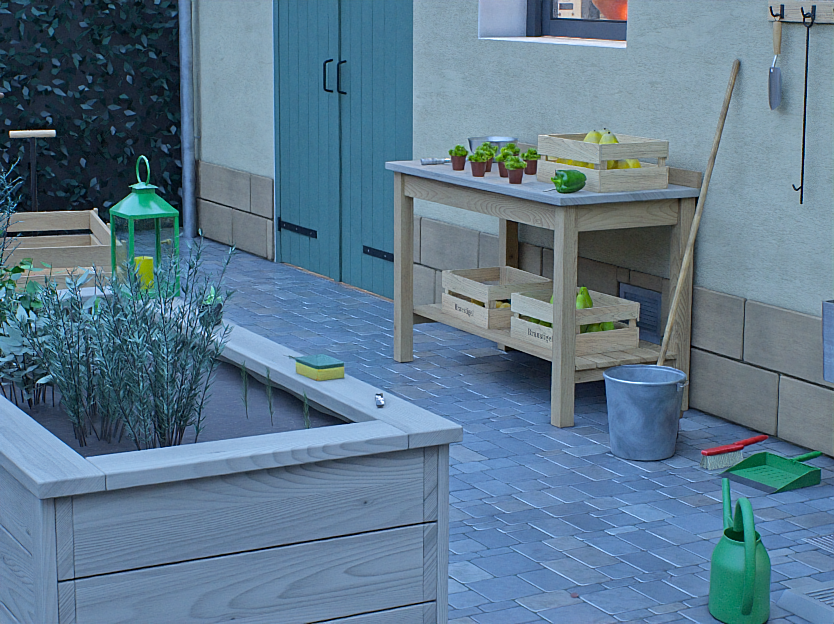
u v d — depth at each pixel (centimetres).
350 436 305.6
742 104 610.3
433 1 795.5
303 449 298.6
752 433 615.9
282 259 970.5
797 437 596.8
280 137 959.0
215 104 1034.6
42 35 1047.5
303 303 855.3
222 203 1033.2
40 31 1040.6
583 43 702.9
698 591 457.5
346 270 900.5
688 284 638.2
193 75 1061.5
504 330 680.9
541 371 711.5
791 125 588.8
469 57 771.5
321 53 904.9
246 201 1001.3
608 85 680.3
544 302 646.2
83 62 1057.9
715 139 610.1
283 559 303.7
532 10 767.9
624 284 681.1
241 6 988.4
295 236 952.6
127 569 290.1
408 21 818.8
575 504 532.2
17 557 305.7
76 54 1050.1
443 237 802.2
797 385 594.4
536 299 651.8
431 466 314.9
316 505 305.0
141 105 1084.7
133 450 321.8
